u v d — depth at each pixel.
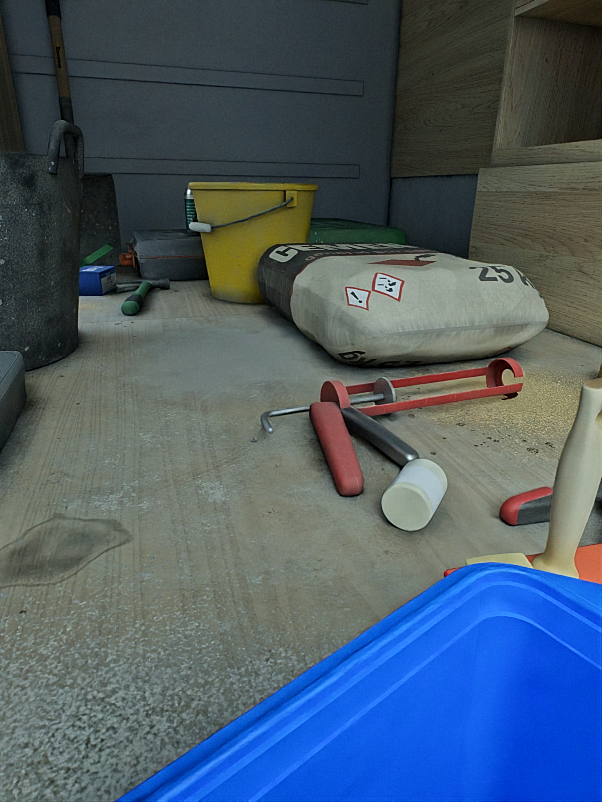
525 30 1.047
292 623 0.317
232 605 0.330
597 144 0.878
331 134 2.061
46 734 0.251
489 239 1.150
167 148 1.909
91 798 0.223
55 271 0.728
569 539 0.233
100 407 0.625
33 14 1.656
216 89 1.885
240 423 0.587
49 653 0.292
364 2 1.917
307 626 0.314
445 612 0.140
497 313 0.732
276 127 1.992
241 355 0.823
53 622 0.315
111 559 0.369
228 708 0.264
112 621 0.316
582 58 1.104
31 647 0.298
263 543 0.388
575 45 1.089
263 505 0.435
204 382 0.706
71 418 0.594
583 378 0.744
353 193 2.174
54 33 1.627
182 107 1.874
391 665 0.128
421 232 2.015
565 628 0.141
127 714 0.259
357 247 1.022
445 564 0.368
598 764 0.140
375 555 0.377
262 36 1.866
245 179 2.028
